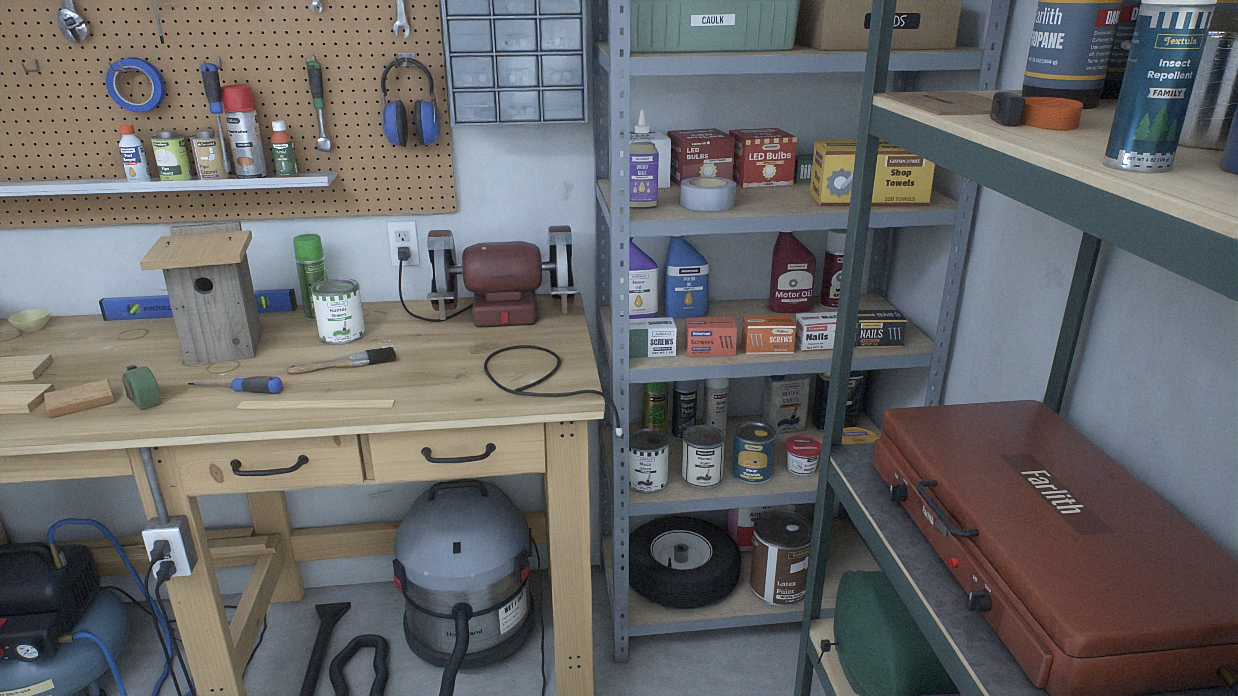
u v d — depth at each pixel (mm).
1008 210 1688
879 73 1250
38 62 1803
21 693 1922
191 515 1681
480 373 1746
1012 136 932
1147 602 985
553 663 2198
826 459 1499
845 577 1553
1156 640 953
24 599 1944
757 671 2169
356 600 2422
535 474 2403
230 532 2284
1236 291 620
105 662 2048
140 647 2258
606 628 2313
